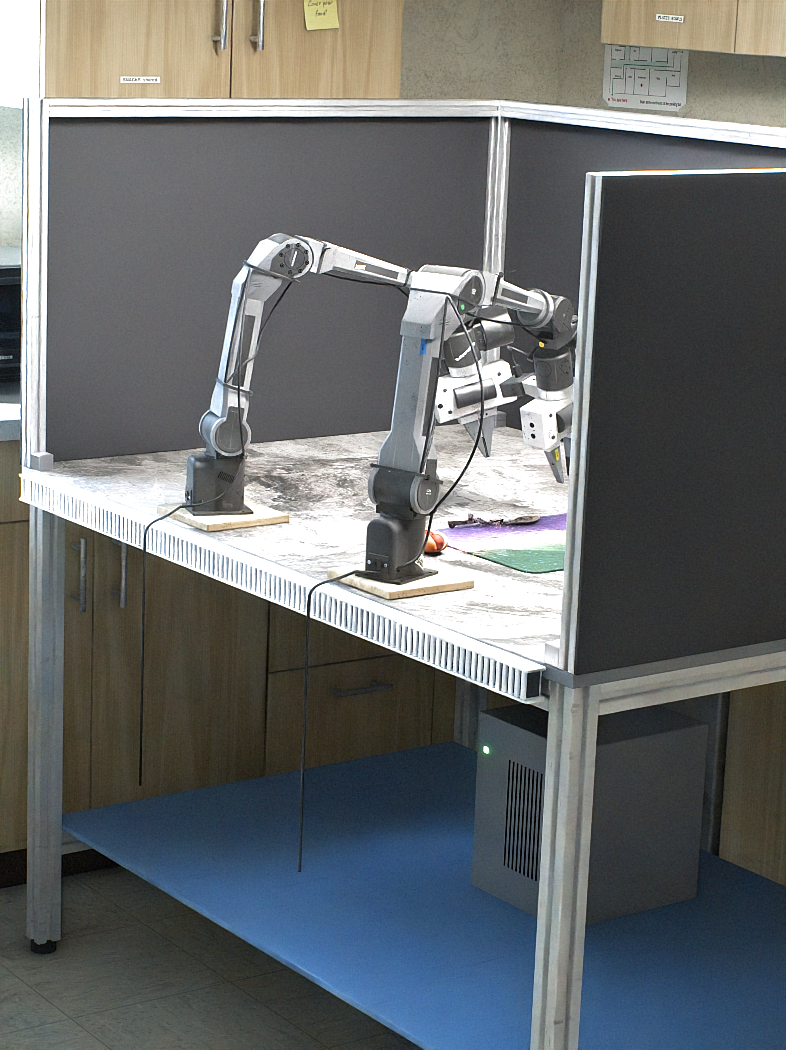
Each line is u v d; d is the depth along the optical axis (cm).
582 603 301.7
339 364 450.9
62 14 453.6
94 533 448.2
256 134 430.4
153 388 428.3
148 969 427.1
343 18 488.3
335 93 490.8
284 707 480.2
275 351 441.9
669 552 308.8
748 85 511.3
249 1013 410.8
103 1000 413.6
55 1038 398.3
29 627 421.4
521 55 554.7
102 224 415.9
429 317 338.6
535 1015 318.4
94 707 455.5
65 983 419.8
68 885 464.3
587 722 308.6
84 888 463.1
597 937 387.3
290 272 372.6
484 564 359.0
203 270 429.5
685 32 478.4
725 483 312.2
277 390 443.9
